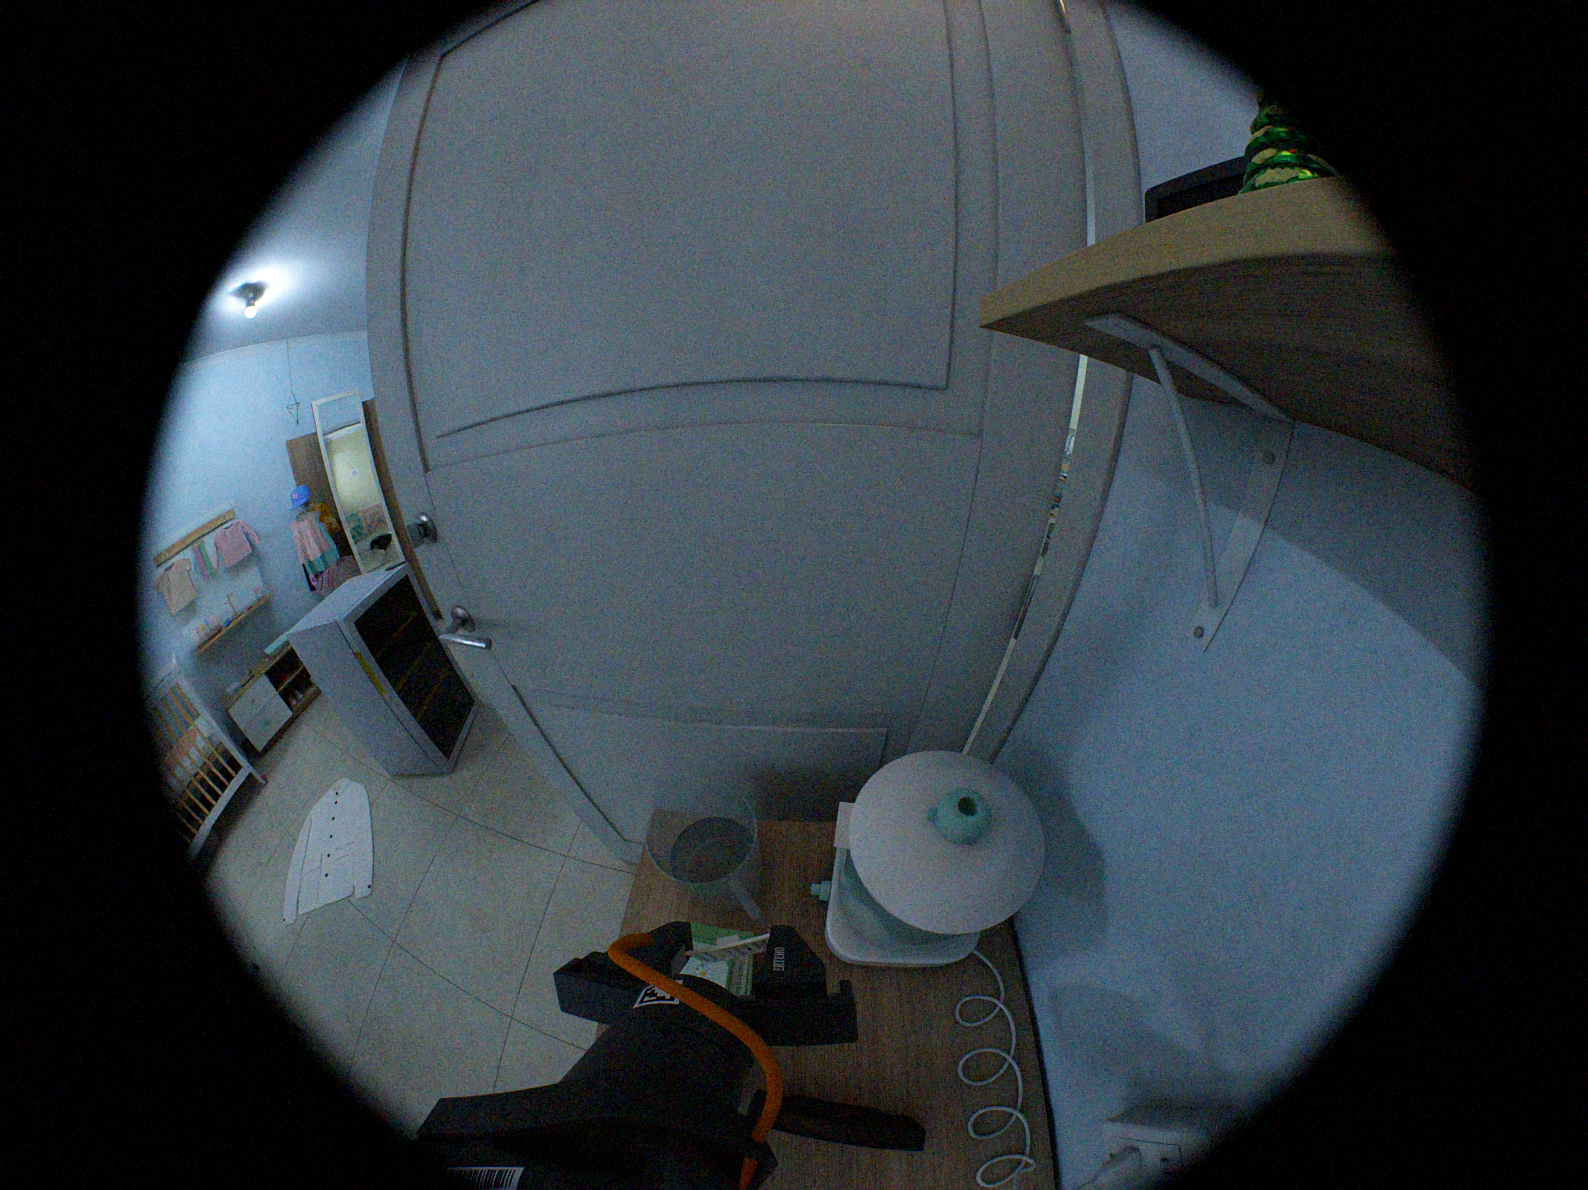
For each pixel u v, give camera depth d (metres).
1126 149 0.092
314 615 0.608
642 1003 0.081
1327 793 0.058
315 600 1.239
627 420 0.310
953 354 0.278
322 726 0.953
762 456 0.327
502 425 0.298
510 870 0.811
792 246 0.226
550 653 0.461
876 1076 0.179
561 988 0.093
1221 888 0.103
